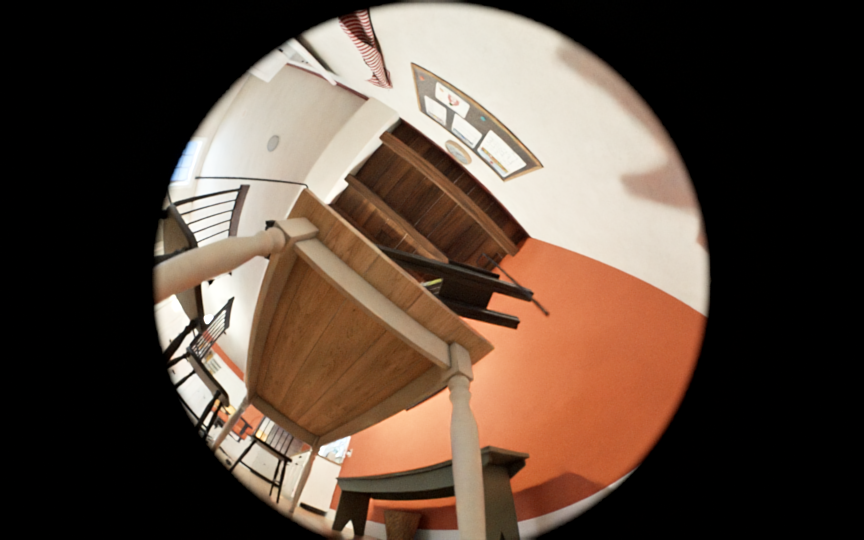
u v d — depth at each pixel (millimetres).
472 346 652
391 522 440
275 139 1704
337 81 1356
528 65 292
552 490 342
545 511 272
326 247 538
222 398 501
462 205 1901
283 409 935
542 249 1669
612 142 314
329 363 709
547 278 1362
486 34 244
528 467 512
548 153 654
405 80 812
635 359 464
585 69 171
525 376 949
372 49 484
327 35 430
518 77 371
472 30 248
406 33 360
